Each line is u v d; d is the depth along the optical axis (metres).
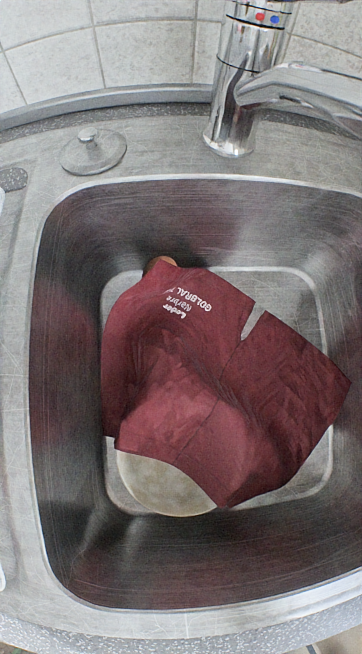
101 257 0.321
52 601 0.138
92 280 0.332
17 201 0.216
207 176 0.214
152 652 0.128
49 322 0.220
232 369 0.344
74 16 0.126
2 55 0.146
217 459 0.275
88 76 0.203
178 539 0.251
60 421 0.224
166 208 0.254
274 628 0.133
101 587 0.165
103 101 0.229
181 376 0.289
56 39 0.148
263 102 0.118
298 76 0.070
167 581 0.179
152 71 0.207
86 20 0.134
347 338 0.307
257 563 0.192
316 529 0.227
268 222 0.277
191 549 0.230
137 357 0.331
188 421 0.282
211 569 0.193
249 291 0.372
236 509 0.308
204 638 0.133
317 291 0.369
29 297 0.191
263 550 0.212
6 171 0.220
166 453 0.289
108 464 0.324
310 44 0.152
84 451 0.268
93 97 0.221
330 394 0.335
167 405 0.279
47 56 0.165
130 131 0.225
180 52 0.183
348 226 0.261
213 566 0.198
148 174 0.212
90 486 0.268
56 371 0.227
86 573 0.175
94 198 0.230
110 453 0.327
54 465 0.199
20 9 0.100
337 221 0.263
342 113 0.057
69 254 0.262
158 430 0.283
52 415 0.210
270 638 0.130
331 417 0.329
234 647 0.129
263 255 0.348
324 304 0.357
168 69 0.205
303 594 0.140
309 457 0.325
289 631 0.131
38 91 0.207
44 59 0.168
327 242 0.301
